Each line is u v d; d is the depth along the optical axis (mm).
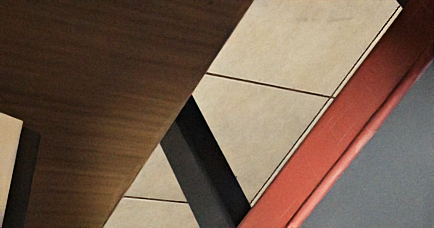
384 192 597
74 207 465
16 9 372
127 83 422
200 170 609
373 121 491
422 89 539
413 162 586
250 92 1767
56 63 398
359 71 508
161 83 430
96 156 446
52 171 442
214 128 1797
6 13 372
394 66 490
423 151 582
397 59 489
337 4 1695
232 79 1726
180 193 1890
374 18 1758
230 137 1832
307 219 584
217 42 426
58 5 378
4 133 88
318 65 1787
